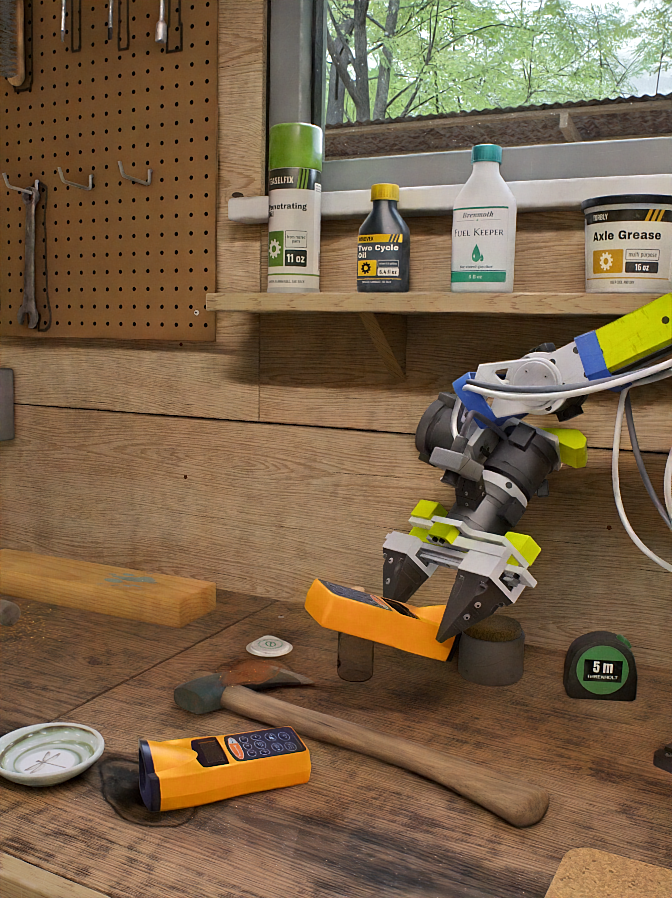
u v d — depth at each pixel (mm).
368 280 988
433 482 1093
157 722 821
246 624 1104
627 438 978
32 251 1296
